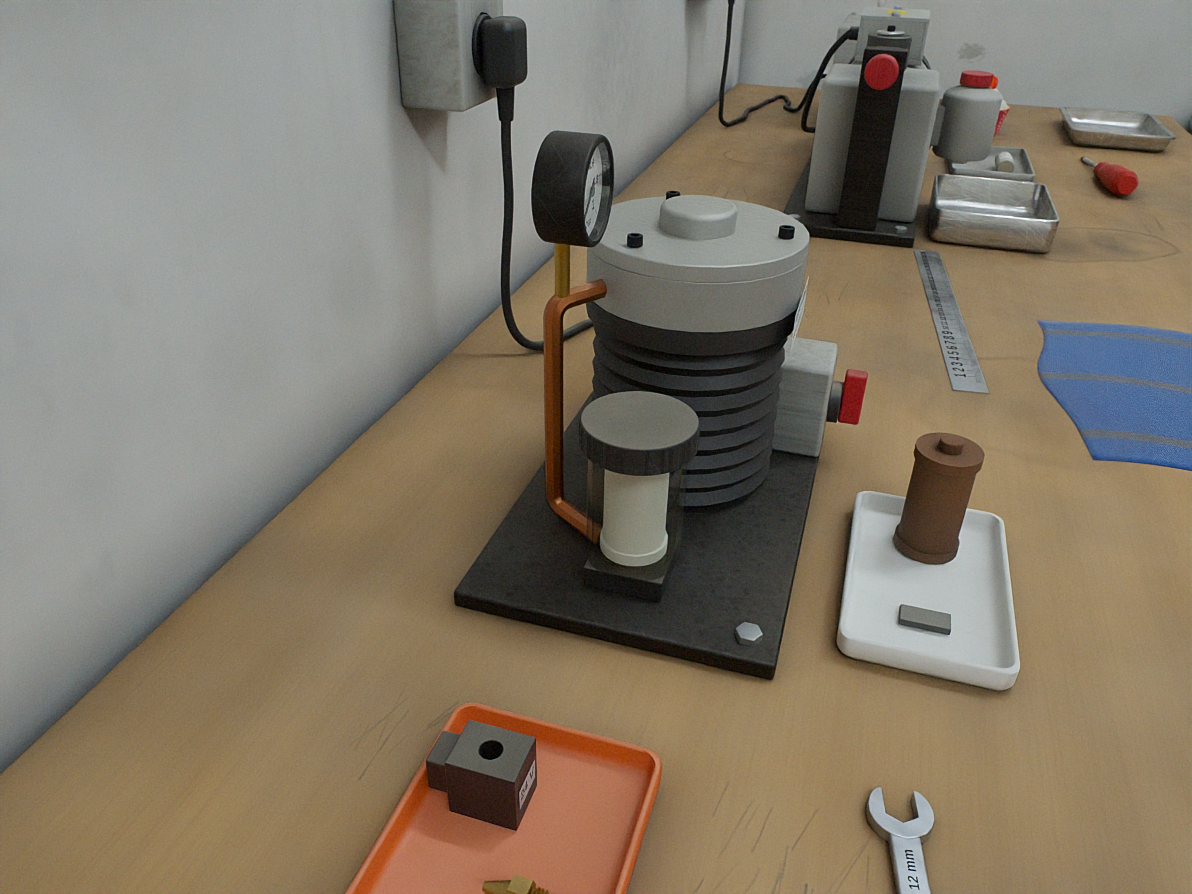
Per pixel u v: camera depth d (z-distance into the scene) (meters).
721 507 0.513
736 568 0.469
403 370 0.659
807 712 0.400
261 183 0.472
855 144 0.905
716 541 0.488
